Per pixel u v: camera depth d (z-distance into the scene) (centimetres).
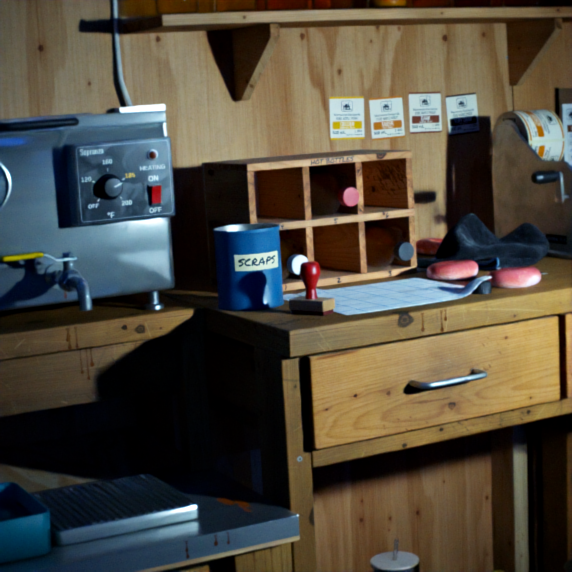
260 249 192.1
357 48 247.6
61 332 188.9
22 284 187.5
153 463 208.7
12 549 164.0
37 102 219.9
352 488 269.7
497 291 197.0
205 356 213.9
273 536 176.9
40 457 215.7
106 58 224.8
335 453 183.6
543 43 252.9
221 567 181.6
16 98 218.2
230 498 187.6
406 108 254.1
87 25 222.5
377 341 181.3
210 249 221.1
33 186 186.7
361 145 250.3
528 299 192.8
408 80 253.6
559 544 276.7
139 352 197.7
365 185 230.8
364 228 215.5
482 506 286.1
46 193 187.7
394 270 218.9
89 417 230.5
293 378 179.2
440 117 257.9
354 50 247.3
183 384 200.3
